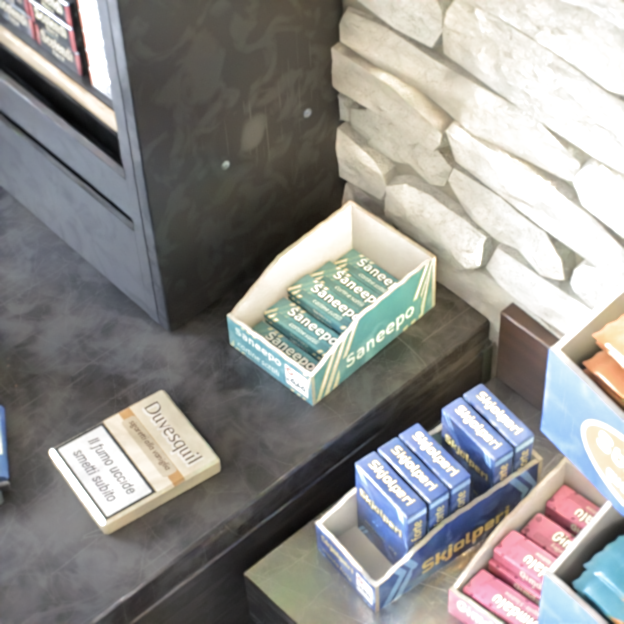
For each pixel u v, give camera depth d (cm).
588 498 106.5
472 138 102.9
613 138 92.8
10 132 117.7
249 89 105.9
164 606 104.7
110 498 104.0
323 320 113.5
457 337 113.8
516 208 103.8
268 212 115.2
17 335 115.4
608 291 101.3
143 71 97.8
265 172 112.3
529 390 113.9
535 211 102.2
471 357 115.9
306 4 105.1
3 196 124.9
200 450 106.3
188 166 105.9
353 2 106.8
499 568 103.0
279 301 114.7
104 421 108.2
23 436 109.4
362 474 102.5
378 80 107.2
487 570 104.8
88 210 114.1
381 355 113.0
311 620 103.8
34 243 121.4
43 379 112.6
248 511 105.5
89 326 115.7
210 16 99.2
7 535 104.1
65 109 117.3
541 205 101.1
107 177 109.8
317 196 118.3
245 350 113.0
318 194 118.3
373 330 111.1
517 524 104.7
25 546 103.5
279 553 107.3
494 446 103.1
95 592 101.0
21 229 122.4
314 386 109.0
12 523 104.7
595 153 95.0
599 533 80.2
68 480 105.9
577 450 68.8
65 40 113.6
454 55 100.1
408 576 103.7
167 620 106.0
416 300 113.4
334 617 103.9
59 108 118.0
